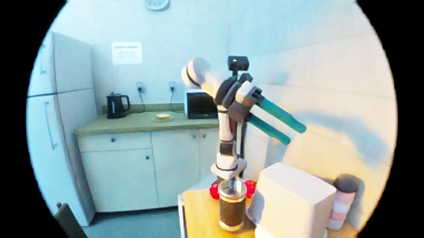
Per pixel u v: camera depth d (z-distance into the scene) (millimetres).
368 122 481
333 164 626
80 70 1299
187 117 1431
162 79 1726
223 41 1772
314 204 399
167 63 1699
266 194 518
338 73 586
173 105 1799
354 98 529
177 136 1318
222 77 342
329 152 646
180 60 1721
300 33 764
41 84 899
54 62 943
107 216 1403
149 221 1396
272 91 1046
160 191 1404
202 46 1736
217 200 694
